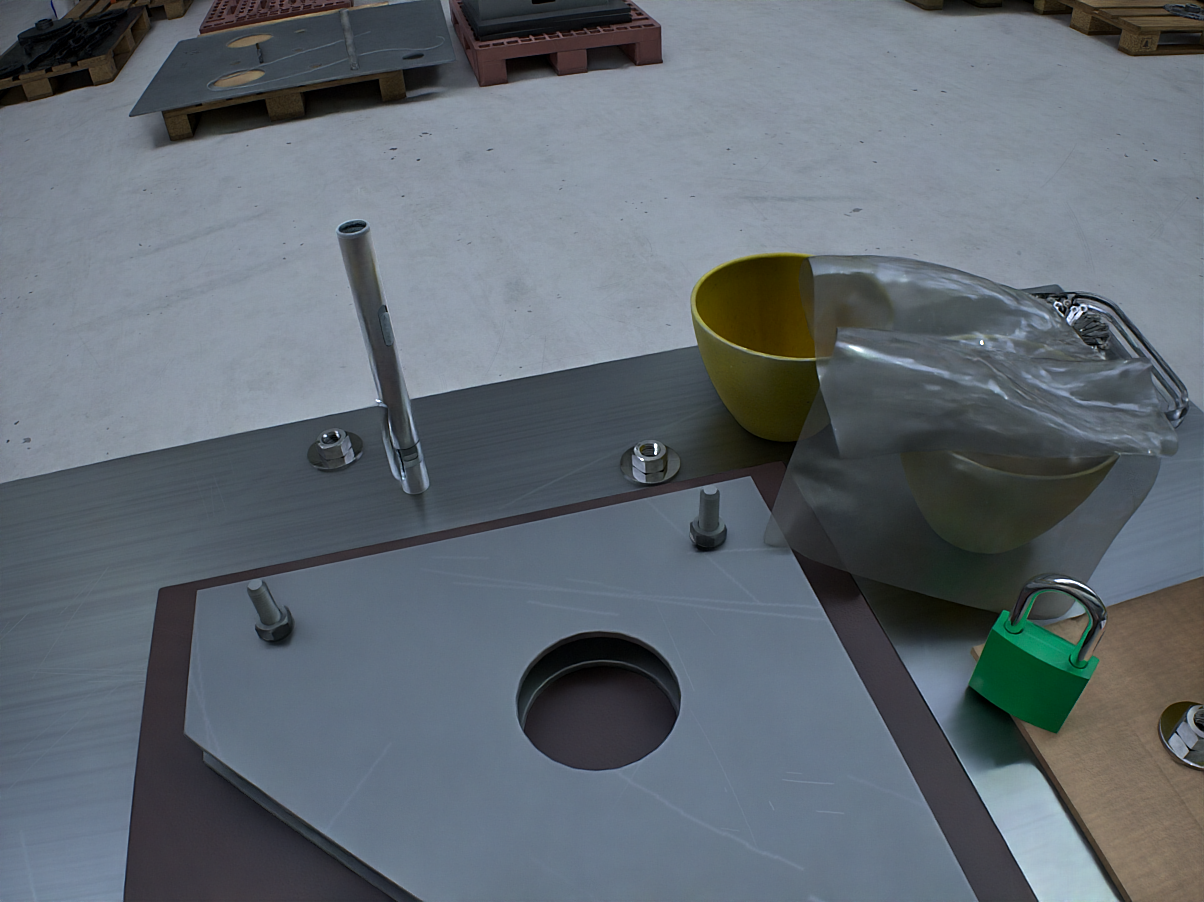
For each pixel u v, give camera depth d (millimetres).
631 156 2951
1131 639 351
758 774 281
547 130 3172
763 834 265
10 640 386
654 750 290
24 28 5650
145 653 379
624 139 3068
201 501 452
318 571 357
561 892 255
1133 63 3641
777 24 4104
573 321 2202
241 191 2955
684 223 2565
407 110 3437
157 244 2699
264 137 3340
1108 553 392
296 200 2858
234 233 2708
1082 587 285
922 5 4278
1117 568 385
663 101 3341
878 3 4380
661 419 482
